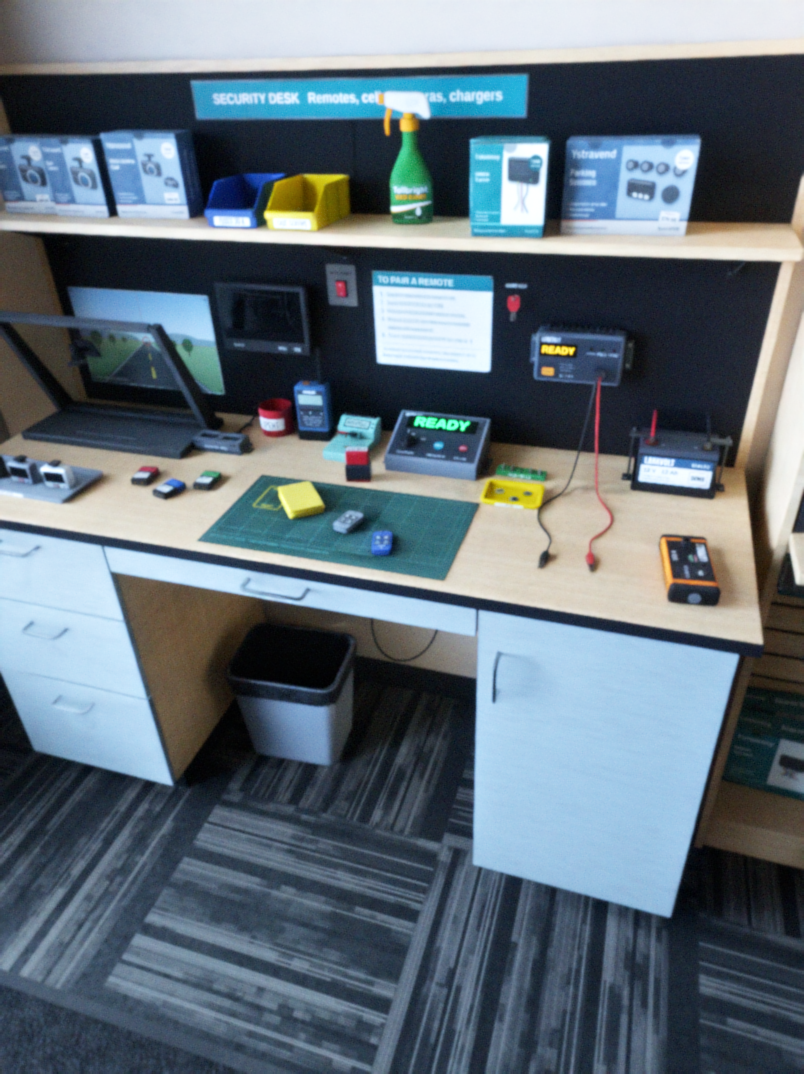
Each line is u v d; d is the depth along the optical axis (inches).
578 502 61.26
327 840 76.20
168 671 74.30
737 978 64.18
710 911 69.02
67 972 66.31
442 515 60.07
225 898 71.42
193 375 77.00
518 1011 62.45
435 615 55.24
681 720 53.41
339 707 80.61
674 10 51.43
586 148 51.34
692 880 71.54
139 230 61.69
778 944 66.45
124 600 66.25
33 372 73.71
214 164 65.05
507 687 56.82
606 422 66.47
